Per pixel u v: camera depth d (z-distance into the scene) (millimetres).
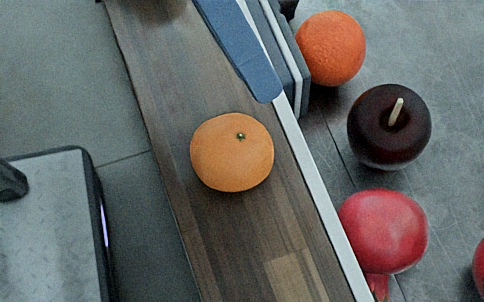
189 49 745
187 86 727
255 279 645
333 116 888
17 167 1661
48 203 1622
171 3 769
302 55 842
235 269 649
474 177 849
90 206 1616
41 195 1630
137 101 723
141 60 741
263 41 828
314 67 839
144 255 1768
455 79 903
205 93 723
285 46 824
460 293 795
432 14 943
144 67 738
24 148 1896
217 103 718
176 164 693
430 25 936
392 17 943
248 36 583
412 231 737
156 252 1770
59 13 2066
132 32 755
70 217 1607
